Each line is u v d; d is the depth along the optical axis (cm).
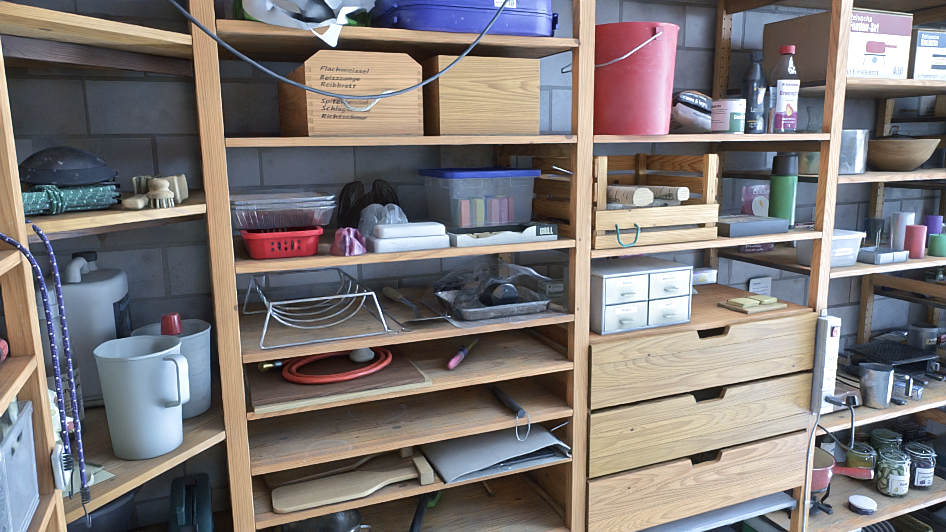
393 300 188.1
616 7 219.1
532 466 173.2
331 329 159.2
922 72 211.6
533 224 167.4
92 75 166.2
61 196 112.1
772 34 218.0
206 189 132.4
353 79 142.2
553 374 193.4
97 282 152.0
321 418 171.2
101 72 166.8
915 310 302.4
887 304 294.5
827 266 202.7
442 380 160.8
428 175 176.2
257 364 166.5
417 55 170.7
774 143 215.1
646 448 185.7
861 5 244.0
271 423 168.5
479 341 192.2
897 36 204.7
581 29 158.1
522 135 158.4
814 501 233.0
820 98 259.7
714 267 246.2
